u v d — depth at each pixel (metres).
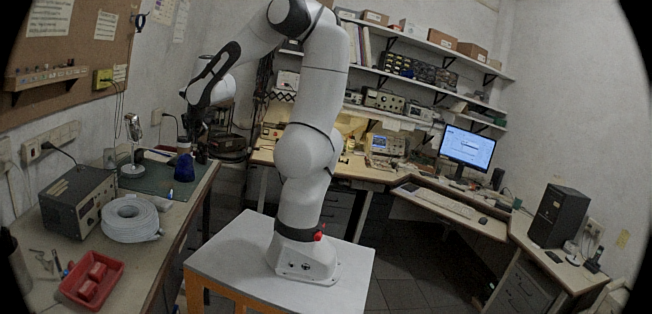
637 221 0.968
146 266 0.560
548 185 1.428
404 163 2.573
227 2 2.172
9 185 0.428
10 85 0.357
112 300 0.427
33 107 0.502
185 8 1.602
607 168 1.295
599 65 1.362
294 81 2.198
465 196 2.063
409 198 2.037
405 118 2.312
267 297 0.655
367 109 2.250
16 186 0.466
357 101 2.276
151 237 0.649
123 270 0.517
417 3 2.369
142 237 0.619
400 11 2.380
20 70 0.408
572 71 1.653
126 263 0.541
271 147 2.168
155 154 1.144
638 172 1.015
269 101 2.505
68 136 0.703
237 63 0.768
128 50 1.033
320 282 0.743
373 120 2.680
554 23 1.804
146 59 1.277
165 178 0.986
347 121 2.652
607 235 1.201
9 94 0.384
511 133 2.398
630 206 1.049
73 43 0.627
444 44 2.200
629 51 1.048
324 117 0.647
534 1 2.023
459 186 2.161
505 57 2.479
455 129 2.321
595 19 1.327
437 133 2.411
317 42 0.619
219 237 0.838
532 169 2.075
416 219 3.098
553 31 1.829
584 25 1.459
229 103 2.267
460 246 2.846
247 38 0.738
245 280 0.693
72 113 0.740
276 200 2.809
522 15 2.224
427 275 2.266
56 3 0.468
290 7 0.586
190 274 0.689
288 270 0.759
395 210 3.021
